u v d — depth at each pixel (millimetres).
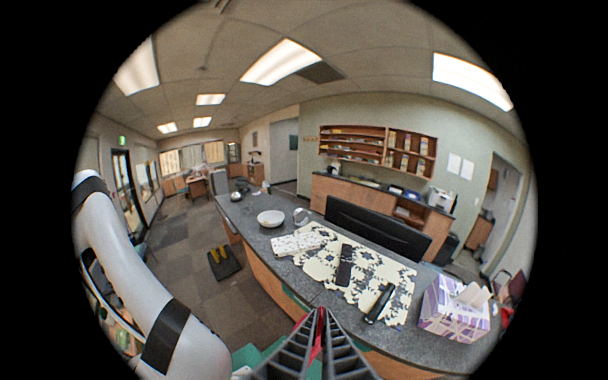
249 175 4969
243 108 2669
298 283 296
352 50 623
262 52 696
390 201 1686
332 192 2394
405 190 1796
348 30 337
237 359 148
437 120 986
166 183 3488
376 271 318
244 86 1482
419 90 884
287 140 4423
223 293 1126
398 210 1744
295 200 3569
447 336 80
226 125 4180
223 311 936
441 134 1035
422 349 92
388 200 1704
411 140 1435
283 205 698
